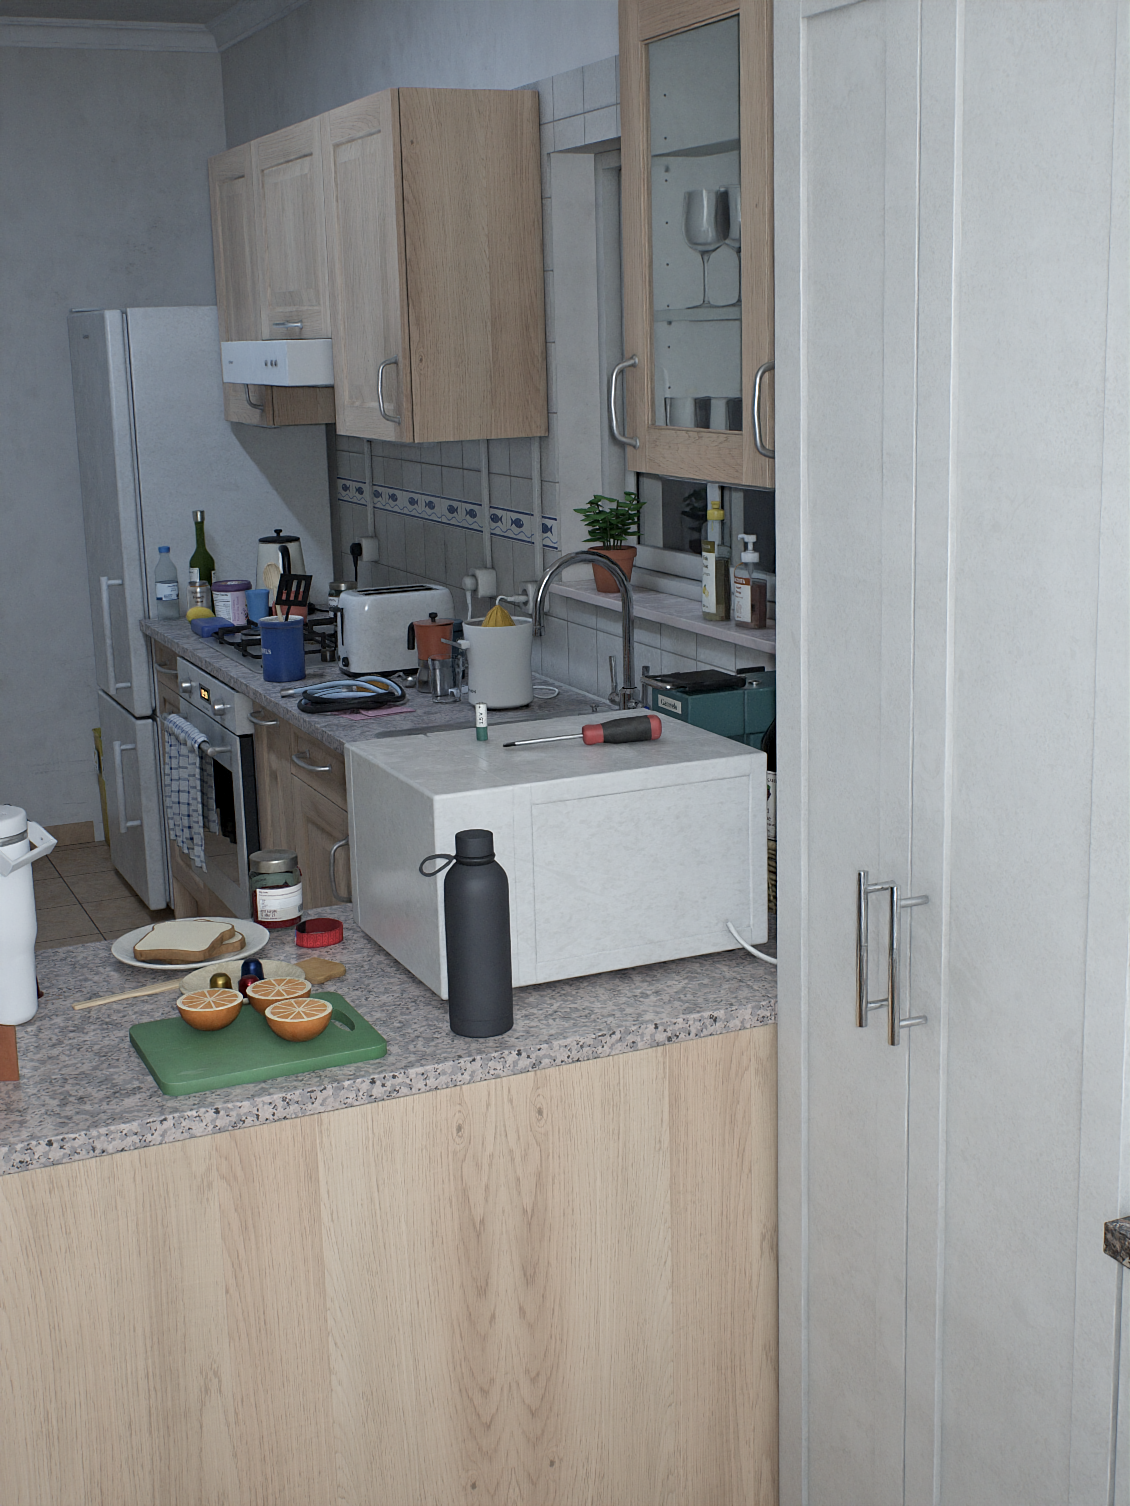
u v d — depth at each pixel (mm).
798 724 2098
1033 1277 1825
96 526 5679
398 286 3935
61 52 6032
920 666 1870
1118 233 1543
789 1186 2237
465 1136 2083
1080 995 1711
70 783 6471
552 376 4078
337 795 3909
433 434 4022
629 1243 2198
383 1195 2055
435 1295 2104
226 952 2418
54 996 2299
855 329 1922
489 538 4505
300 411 5001
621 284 4053
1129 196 1527
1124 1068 1655
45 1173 1894
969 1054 1881
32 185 6070
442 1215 2089
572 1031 2135
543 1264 2155
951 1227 1945
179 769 4720
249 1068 2015
